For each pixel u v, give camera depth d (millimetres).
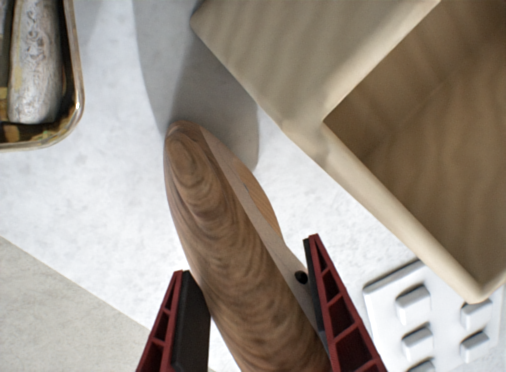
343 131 249
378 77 237
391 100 249
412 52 236
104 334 1154
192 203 142
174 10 190
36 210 219
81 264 245
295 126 110
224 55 151
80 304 1073
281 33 132
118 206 233
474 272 191
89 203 227
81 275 249
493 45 244
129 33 189
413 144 247
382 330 375
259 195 201
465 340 436
